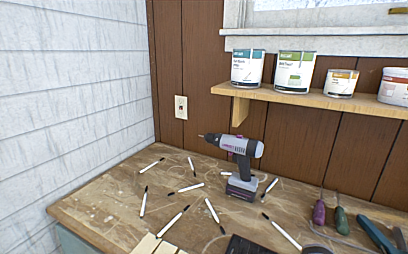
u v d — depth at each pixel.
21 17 0.520
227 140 0.650
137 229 0.566
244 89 0.622
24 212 0.604
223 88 0.628
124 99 0.876
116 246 0.516
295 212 0.640
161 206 0.650
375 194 0.696
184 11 0.813
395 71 0.469
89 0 0.665
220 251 0.511
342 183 0.734
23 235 0.613
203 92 0.888
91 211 0.622
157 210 0.633
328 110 0.683
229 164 0.897
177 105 0.971
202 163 0.899
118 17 0.775
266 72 0.739
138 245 0.518
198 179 0.789
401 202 0.668
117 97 0.839
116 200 0.669
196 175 0.813
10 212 0.573
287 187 0.756
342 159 0.710
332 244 0.539
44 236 0.670
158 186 0.743
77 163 0.728
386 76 0.495
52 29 0.585
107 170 0.858
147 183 0.757
